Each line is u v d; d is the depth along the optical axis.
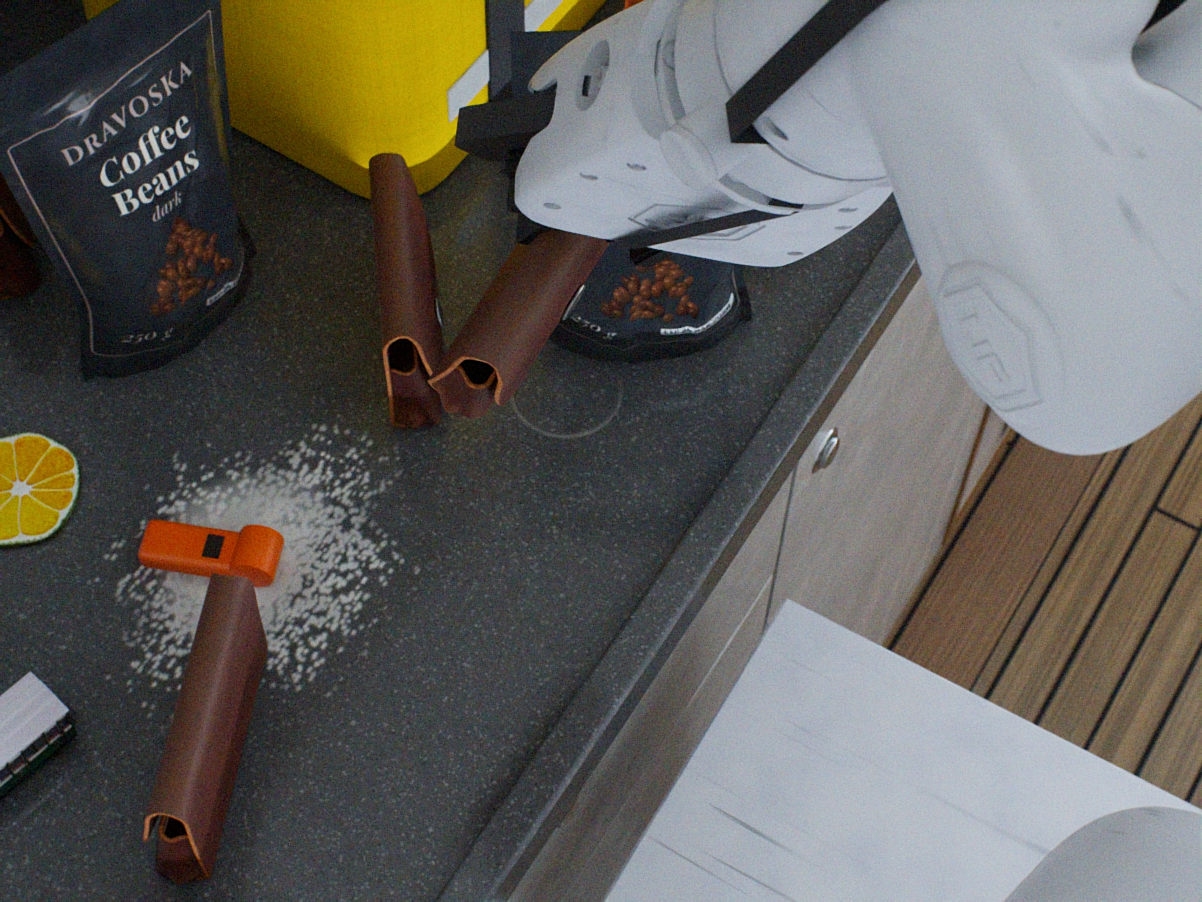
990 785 0.989
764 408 1.021
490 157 0.673
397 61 0.992
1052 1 0.453
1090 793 0.988
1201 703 1.954
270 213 1.079
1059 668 1.971
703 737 0.999
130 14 0.876
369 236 1.073
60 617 0.954
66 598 0.959
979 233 0.467
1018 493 2.072
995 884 0.963
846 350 1.022
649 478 0.999
